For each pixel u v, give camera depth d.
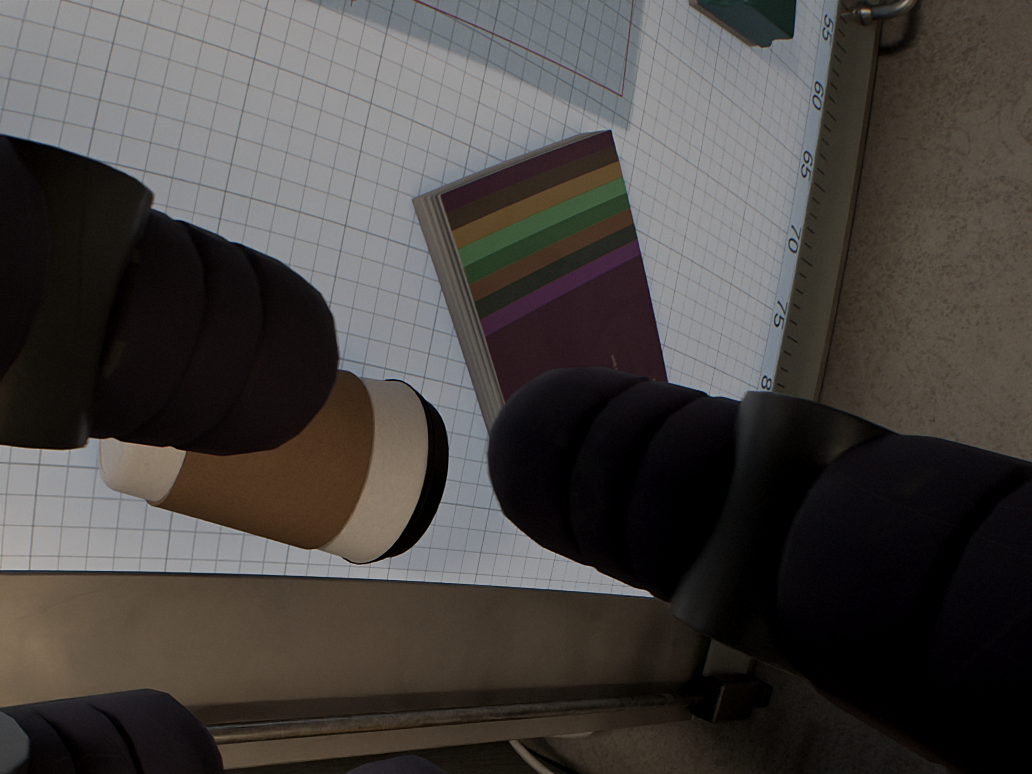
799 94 0.417
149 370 0.059
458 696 0.420
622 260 0.358
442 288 0.327
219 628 0.326
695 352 0.439
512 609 0.421
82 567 0.283
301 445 0.255
